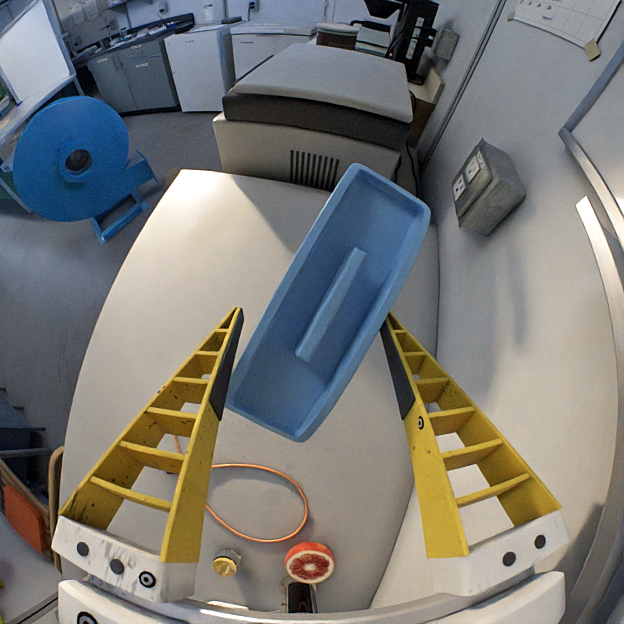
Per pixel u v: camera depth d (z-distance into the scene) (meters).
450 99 0.475
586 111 0.097
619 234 0.089
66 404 0.951
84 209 1.089
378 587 0.249
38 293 1.149
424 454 0.069
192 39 1.133
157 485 0.293
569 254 0.159
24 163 0.587
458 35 0.372
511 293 0.246
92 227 1.358
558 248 0.174
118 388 0.340
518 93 0.212
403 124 0.355
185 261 0.430
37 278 1.185
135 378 0.350
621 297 0.061
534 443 0.152
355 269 0.112
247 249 0.447
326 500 0.311
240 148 0.473
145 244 0.438
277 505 0.304
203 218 0.466
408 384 0.087
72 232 1.336
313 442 0.344
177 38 1.104
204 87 1.587
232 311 0.125
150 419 0.074
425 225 0.115
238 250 0.445
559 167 0.164
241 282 0.424
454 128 0.454
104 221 1.380
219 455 0.324
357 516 0.303
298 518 0.298
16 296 1.115
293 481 0.317
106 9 0.761
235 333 0.115
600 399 0.099
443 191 0.500
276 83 0.337
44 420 0.885
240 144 0.462
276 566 0.261
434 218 0.535
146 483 0.291
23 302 1.110
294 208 0.488
